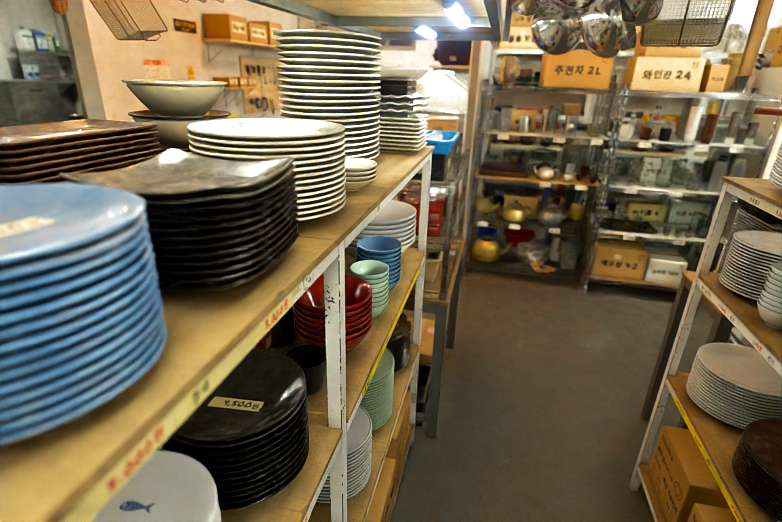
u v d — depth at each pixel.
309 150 0.703
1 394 0.296
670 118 4.978
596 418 2.450
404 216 1.702
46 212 0.385
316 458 0.835
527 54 5.380
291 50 1.094
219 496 0.675
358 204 0.914
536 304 3.669
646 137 3.418
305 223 0.789
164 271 0.487
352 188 0.990
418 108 1.600
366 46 1.150
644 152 5.176
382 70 1.405
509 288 3.933
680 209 3.911
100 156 0.762
